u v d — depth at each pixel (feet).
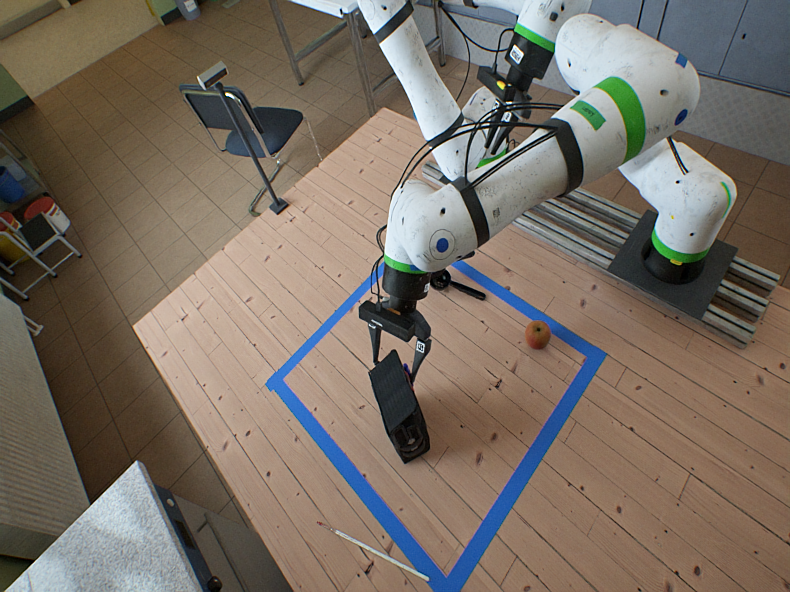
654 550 2.672
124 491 3.412
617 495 2.875
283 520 3.197
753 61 7.122
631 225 3.978
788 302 3.385
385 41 3.330
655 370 3.288
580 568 2.692
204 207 10.285
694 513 2.738
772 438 2.887
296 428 3.590
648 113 2.022
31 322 8.831
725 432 2.961
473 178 2.070
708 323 3.358
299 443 3.511
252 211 9.847
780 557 2.538
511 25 10.050
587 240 4.095
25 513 4.709
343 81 12.391
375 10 3.201
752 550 2.581
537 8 2.699
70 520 5.274
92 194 11.581
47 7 21.883
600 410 3.202
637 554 2.677
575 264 3.969
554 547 2.780
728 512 2.707
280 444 3.538
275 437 3.581
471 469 3.144
